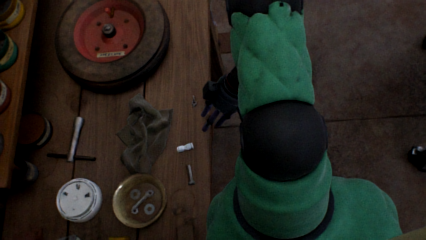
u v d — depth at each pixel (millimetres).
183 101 1256
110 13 1262
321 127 535
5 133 1022
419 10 2186
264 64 531
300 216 599
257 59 534
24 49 1094
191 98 1255
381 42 2158
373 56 2140
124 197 1178
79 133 1253
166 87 1278
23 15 1124
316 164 550
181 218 1144
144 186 1183
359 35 2188
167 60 1308
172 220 1145
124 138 1242
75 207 1152
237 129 2115
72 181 1168
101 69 1194
